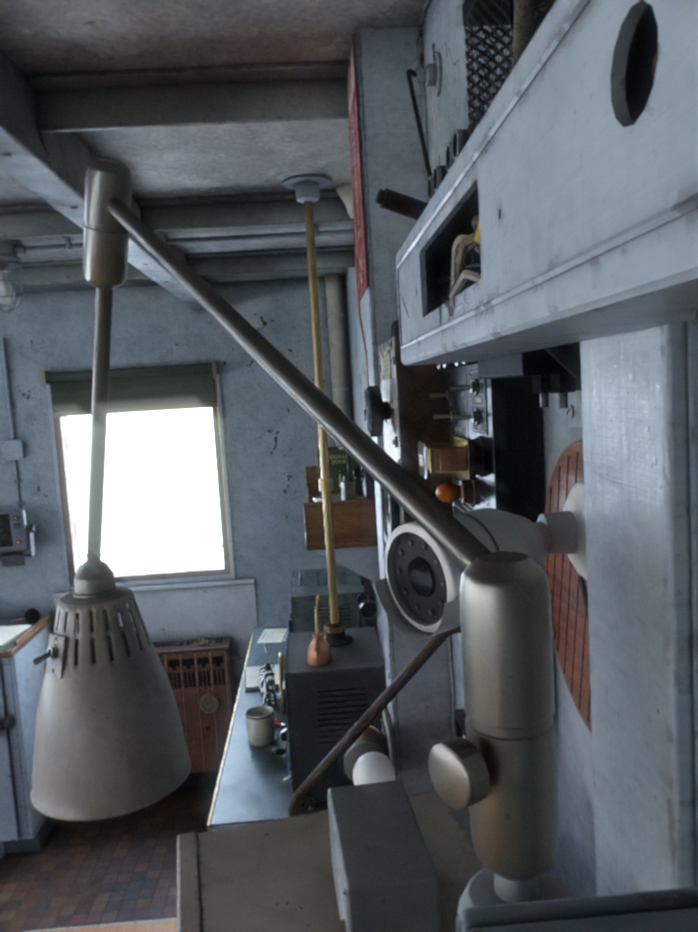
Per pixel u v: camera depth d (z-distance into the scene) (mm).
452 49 902
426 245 384
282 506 3501
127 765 762
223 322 462
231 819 1772
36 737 785
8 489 3435
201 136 1498
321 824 689
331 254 2753
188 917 573
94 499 765
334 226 2387
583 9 160
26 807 3096
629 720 299
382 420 961
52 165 1282
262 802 1838
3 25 1021
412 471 901
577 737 608
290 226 2349
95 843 3197
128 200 636
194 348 3414
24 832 3106
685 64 121
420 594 426
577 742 609
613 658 311
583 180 166
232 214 1988
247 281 3397
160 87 1227
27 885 2942
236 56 1157
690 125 120
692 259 123
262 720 2121
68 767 754
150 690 793
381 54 1094
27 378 3392
